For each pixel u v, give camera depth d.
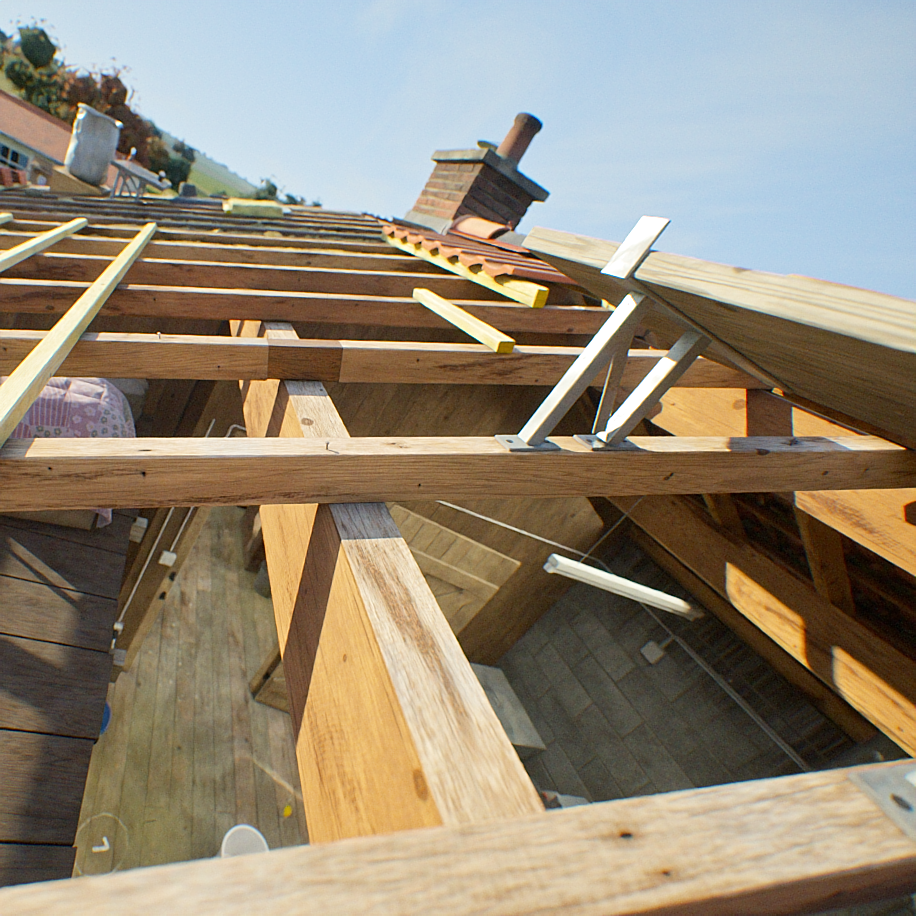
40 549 1.455
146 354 0.990
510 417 2.818
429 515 3.118
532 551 3.433
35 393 0.710
